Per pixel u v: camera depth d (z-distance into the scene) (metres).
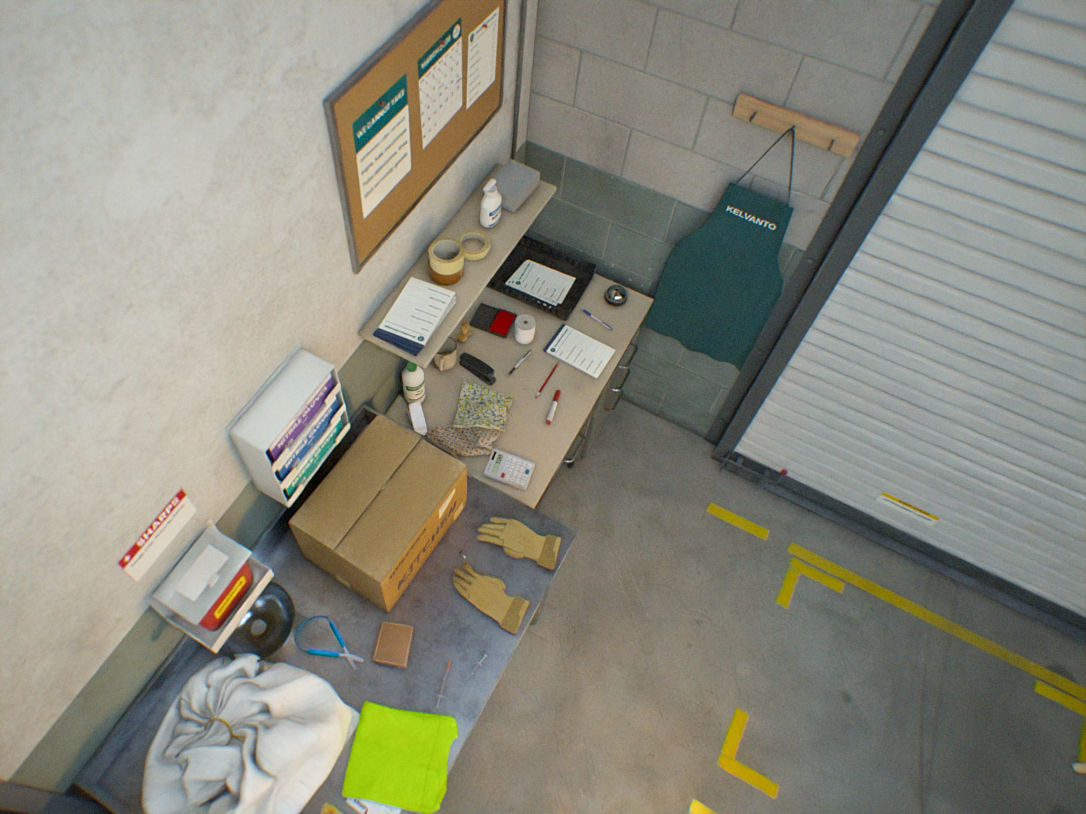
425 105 1.925
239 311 1.626
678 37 2.139
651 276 2.889
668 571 3.147
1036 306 2.126
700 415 3.366
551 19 2.301
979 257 2.105
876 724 2.845
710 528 3.249
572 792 2.712
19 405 1.206
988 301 2.203
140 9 1.086
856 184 2.186
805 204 2.325
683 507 3.298
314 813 1.913
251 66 1.334
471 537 2.305
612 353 2.779
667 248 2.744
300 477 2.026
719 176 2.409
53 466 1.333
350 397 2.336
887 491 3.019
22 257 1.093
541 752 2.780
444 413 2.647
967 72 1.765
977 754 2.797
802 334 2.612
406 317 2.178
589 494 3.325
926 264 2.203
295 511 2.304
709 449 3.450
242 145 1.404
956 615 3.065
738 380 3.062
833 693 2.901
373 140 1.778
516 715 2.846
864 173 2.149
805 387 2.829
